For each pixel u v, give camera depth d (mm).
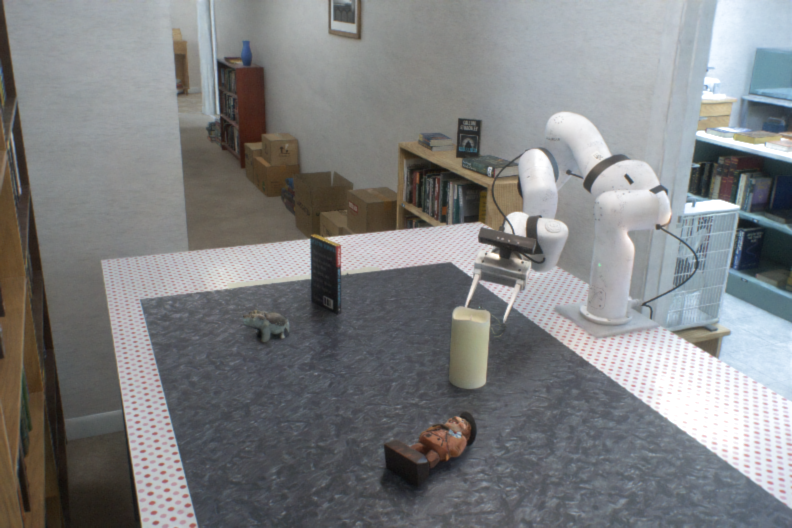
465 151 3464
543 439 1392
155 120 2684
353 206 4483
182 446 1346
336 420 1437
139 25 2565
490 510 1199
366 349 1719
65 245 2702
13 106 2243
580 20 2814
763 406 1522
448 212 3443
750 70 6965
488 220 3082
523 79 3199
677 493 1250
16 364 1369
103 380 2917
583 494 1243
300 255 2305
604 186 1844
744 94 7030
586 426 1436
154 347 1705
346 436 1387
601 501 1227
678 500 1233
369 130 4854
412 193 3820
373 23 4591
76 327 2811
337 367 1635
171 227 2829
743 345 3851
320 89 5649
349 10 4898
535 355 1709
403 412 1469
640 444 1383
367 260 2277
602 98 2752
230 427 1406
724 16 6649
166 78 2653
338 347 1725
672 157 2518
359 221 4429
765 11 6810
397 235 2511
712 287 3255
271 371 1612
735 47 6809
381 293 2033
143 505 1194
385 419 1444
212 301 1957
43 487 1526
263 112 7163
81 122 2592
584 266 2968
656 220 1790
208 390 1531
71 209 2671
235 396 1512
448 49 3769
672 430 1430
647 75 2531
